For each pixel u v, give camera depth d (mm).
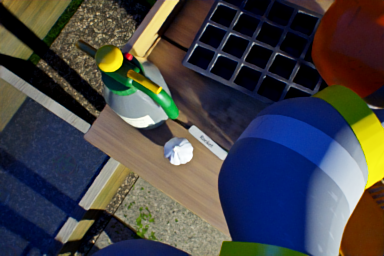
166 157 818
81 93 1834
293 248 325
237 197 371
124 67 651
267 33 874
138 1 1913
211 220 808
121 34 1880
